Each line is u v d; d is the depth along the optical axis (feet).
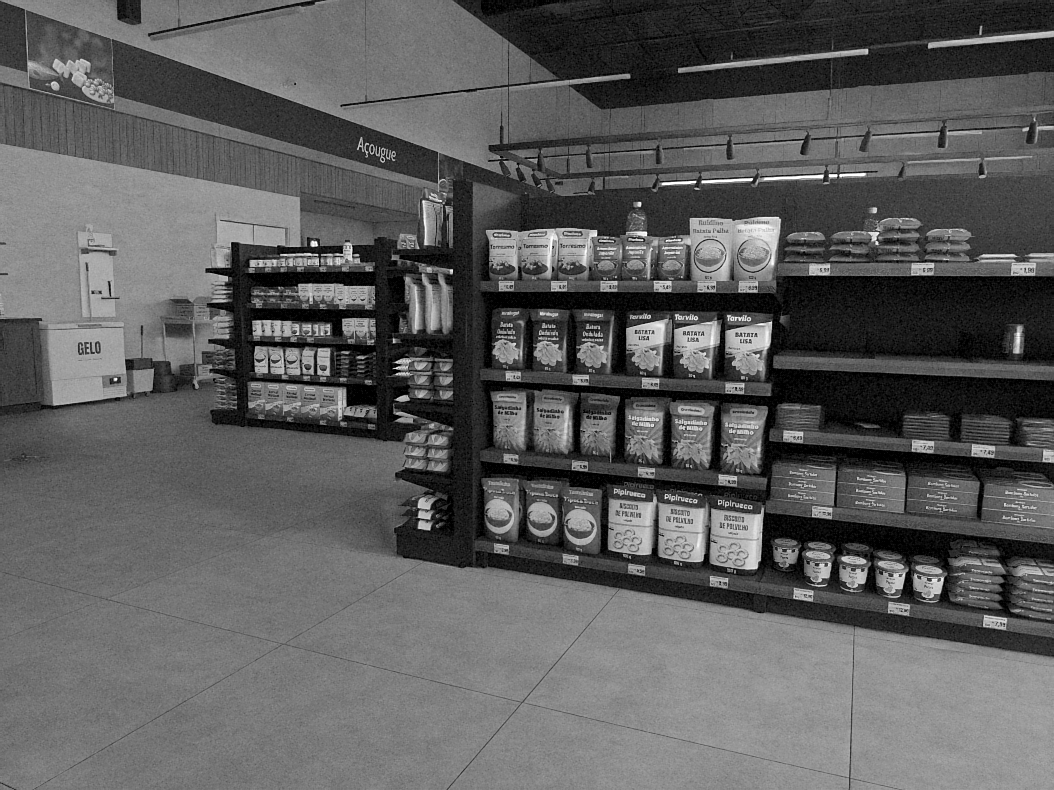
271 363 21.269
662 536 9.377
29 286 25.621
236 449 18.440
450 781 5.788
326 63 39.015
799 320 9.756
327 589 9.625
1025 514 7.866
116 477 15.426
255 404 21.422
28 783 5.636
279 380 22.718
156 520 12.488
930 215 9.018
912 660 7.801
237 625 8.518
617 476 10.996
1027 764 5.992
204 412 24.316
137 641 8.068
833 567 9.357
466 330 10.007
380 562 10.643
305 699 6.957
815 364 8.491
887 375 9.408
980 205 8.795
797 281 9.713
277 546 11.269
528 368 10.351
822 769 5.957
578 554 9.788
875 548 9.688
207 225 32.586
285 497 14.051
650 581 9.556
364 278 21.170
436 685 7.251
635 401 9.643
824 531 9.920
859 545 9.154
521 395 10.226
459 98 51.828
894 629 8.449
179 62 30.478
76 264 27.157
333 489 14.684
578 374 9.646
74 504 13.370
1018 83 64.032
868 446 8.361
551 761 6.058
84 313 27.517
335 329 21.764
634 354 9.413
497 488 10.217
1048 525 7.791
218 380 21.969
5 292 24.885
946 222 8.958
